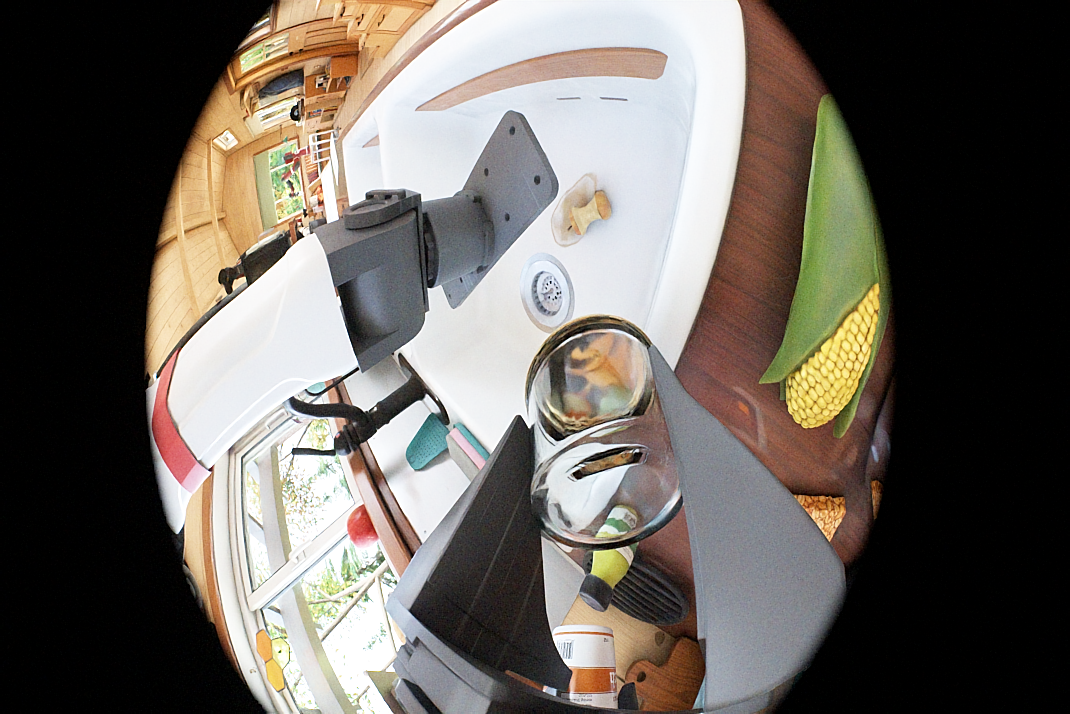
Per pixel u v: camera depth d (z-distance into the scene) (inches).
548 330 18.11
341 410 13.54
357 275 3.94
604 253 12.64
